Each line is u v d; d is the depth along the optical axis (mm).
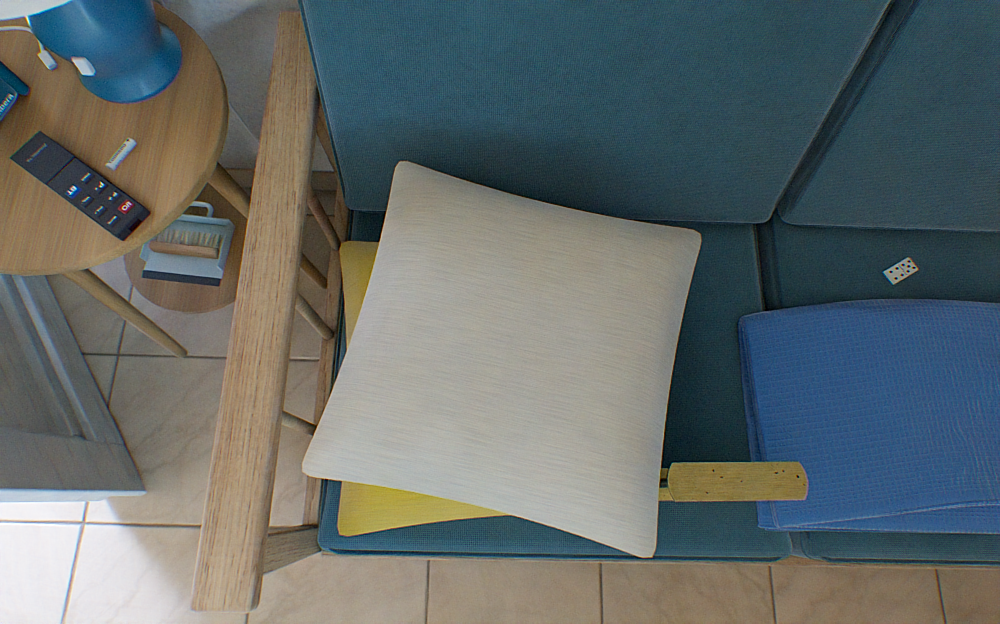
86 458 1044
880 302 868
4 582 1135
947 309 869
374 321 662
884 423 822
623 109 743
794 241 934
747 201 866
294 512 1185
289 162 747
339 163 824
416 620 1137
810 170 837
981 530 795
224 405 660
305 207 744
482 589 1156
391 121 761
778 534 810
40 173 700
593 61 691
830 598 1170
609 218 731
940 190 845
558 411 627
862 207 874
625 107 740
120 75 715
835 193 853
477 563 1169
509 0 635
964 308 872
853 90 740
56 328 1207
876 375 838
